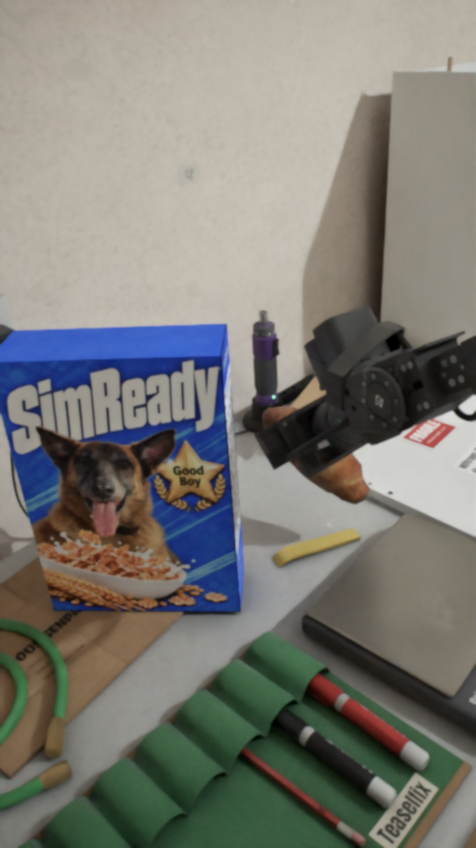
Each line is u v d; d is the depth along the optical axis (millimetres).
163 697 662
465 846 1196
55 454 651
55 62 726
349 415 609
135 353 601
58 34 718
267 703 623
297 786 573
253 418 1081
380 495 898
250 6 893
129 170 840
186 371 597
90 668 691
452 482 906
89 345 622
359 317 632
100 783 571
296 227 1109
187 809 558
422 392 533
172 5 807
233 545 697
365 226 1251
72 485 669
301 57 992
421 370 528
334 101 1077
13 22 680
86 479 664
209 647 712
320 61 1024
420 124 1087
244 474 978
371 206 1244
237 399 1141
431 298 1204
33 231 773
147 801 549
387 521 870
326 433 635
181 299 975
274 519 887
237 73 914
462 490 890
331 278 1225
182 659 700
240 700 636
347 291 1276
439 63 1257
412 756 575
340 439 679
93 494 673
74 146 775
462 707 603
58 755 603
